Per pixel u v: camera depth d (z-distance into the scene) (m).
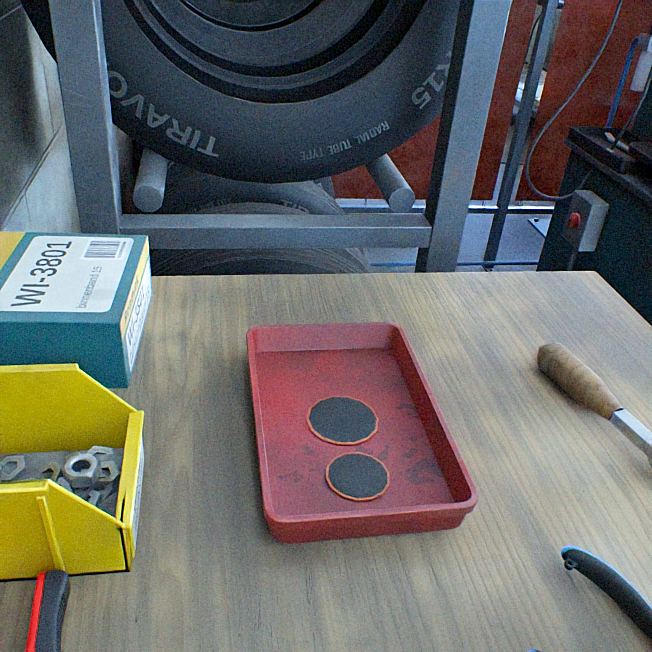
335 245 0.755
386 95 0.798
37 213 0.931
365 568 0.367
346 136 0.816
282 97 0.876
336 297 0.616
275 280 0.634
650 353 0.577
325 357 0.529
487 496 0.420
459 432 0.470
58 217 1.061
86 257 0.521
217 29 1.187
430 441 0.454
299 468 0.424
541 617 0.349
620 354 0.572
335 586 0.356
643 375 0.548
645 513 0.417
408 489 0.416
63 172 1.105
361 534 0.382
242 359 0.523
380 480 0.416
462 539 0.389
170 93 0.756
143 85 0.743
